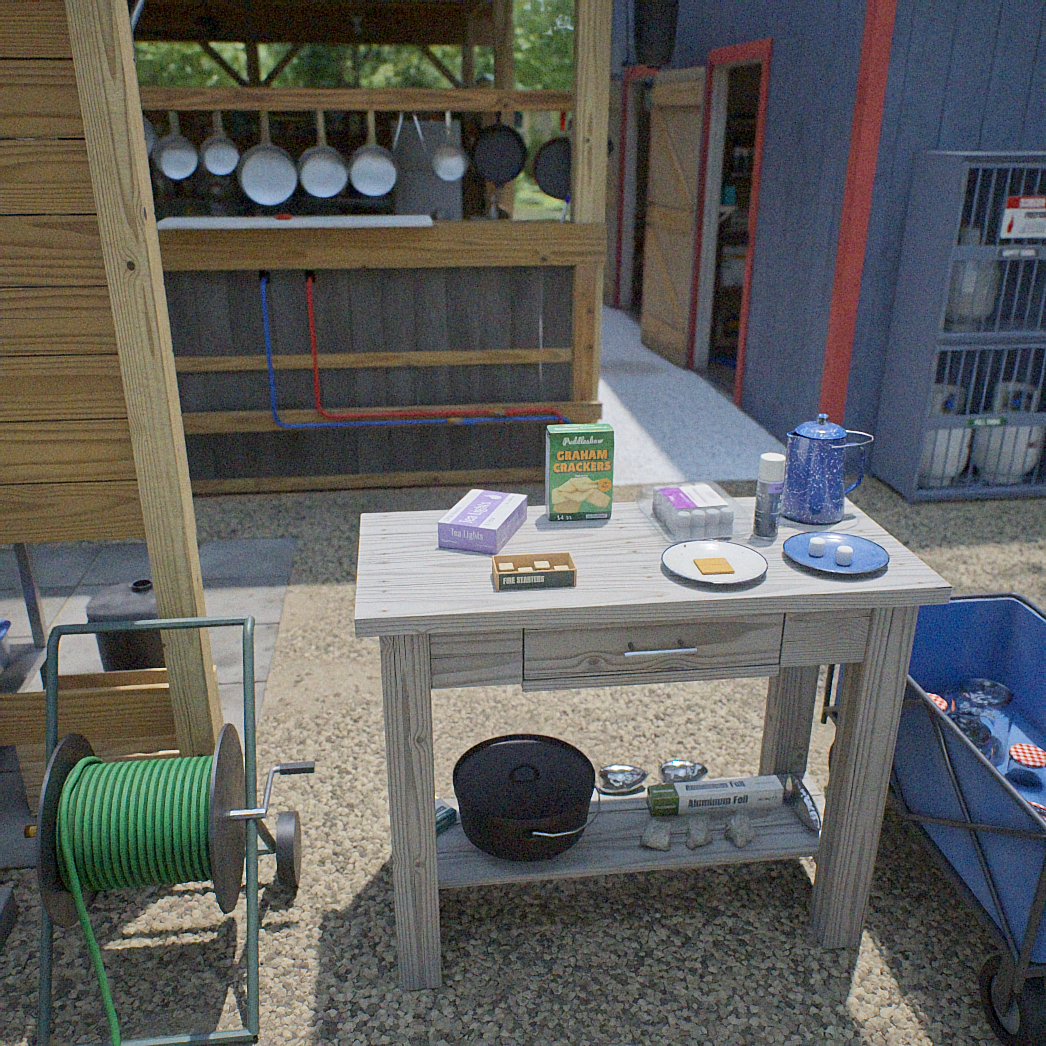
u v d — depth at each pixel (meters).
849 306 4.795
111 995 2.080
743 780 2.352
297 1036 1.992
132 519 2.281
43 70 1.922
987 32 4.418
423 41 10.635
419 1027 2.011
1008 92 4.527
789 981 2.120
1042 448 4.968
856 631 1.906
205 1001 2.068
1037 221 4.283
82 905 1.907
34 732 2.453
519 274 4.610
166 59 27.104
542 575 1.819
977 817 1.968
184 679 2.351
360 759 2.857
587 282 4.613
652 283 7.756
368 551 1.984
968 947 2.214
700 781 2.348
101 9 1.820
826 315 4.987
